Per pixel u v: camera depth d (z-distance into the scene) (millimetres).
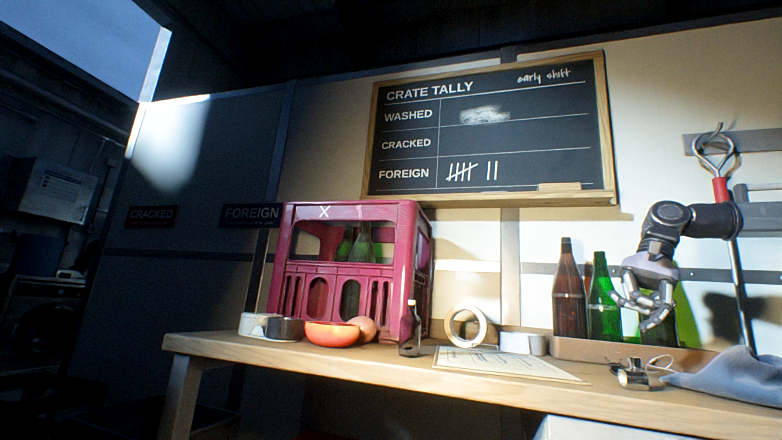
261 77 6195
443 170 1185
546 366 584
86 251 3391
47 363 2914
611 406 406
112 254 1605
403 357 579
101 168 3831
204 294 1379
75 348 1517
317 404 1088
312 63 5897
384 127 1308
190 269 1436
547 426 436
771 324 831
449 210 1158
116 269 1571
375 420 1050
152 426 1166
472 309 837
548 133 1107
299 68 5961
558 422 428
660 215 669
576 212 1034
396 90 1337
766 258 867
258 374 1212
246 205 1429
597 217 1012
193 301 1387
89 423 909
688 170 972
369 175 1267
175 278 1448
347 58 5681
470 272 1082
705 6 4134
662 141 1013
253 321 700
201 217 1496
